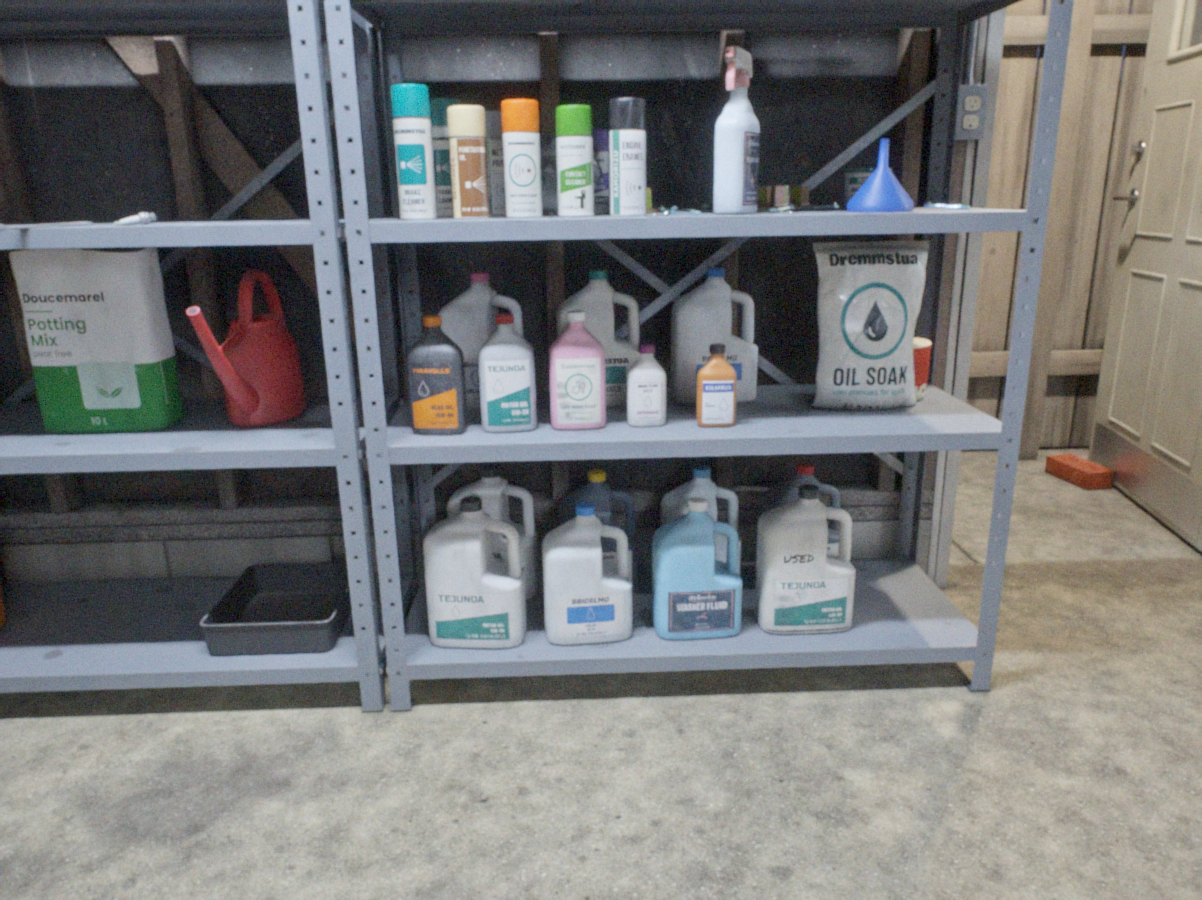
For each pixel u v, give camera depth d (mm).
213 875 1358
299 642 1791
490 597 1771
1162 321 2703
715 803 1499
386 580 1700
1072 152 3027
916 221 1548
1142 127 2867
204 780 1579
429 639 1853
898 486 2247
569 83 2001
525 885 1328
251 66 1967
